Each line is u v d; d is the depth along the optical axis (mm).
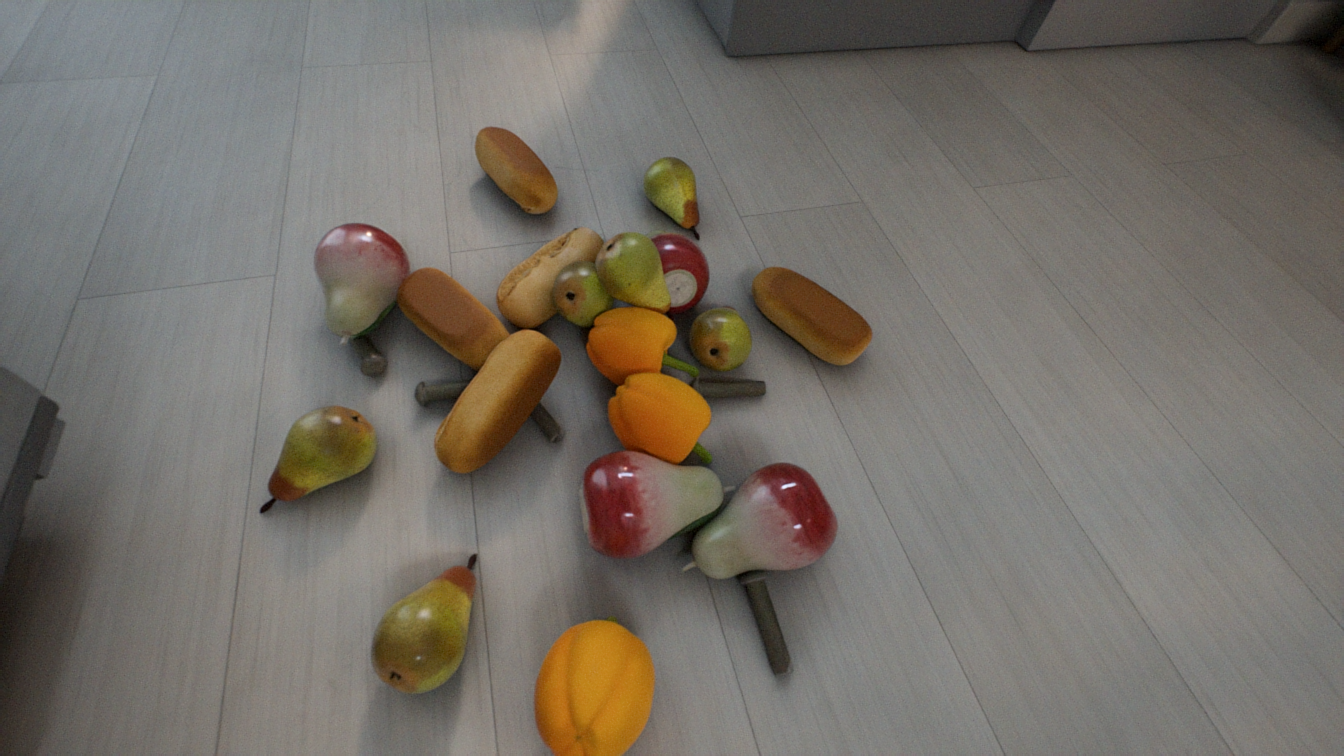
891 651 479
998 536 546
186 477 506
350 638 448
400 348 601
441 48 930
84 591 449
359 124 802
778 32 985
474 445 495
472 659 447
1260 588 541
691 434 495
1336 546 573
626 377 550
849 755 435
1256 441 637
